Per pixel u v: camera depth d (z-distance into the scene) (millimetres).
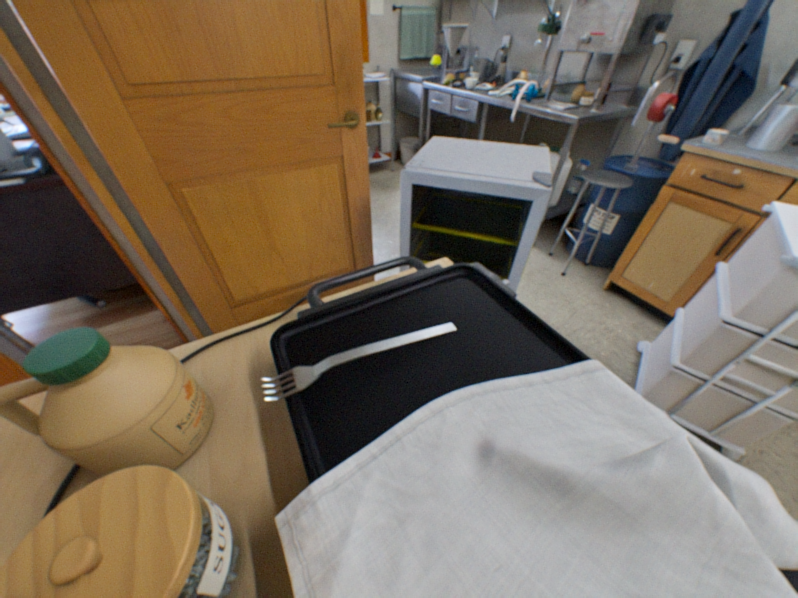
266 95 1006
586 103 1824
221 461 277
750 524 181
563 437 240
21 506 250
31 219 1243
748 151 1174
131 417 221
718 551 174
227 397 325
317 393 268
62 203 1260
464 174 975
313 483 206
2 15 722
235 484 263
